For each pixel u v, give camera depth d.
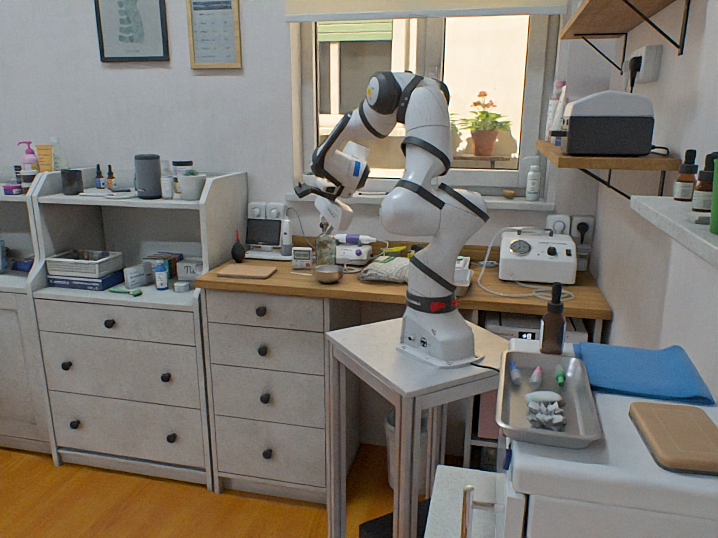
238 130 2.260
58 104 2.411
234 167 2.304
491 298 1.722
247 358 1.972
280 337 1.922
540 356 0.766
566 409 0.664
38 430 2.343
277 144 2.238
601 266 1.853
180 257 2.370
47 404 2.244
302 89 2.277
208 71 2.226
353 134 1.626
